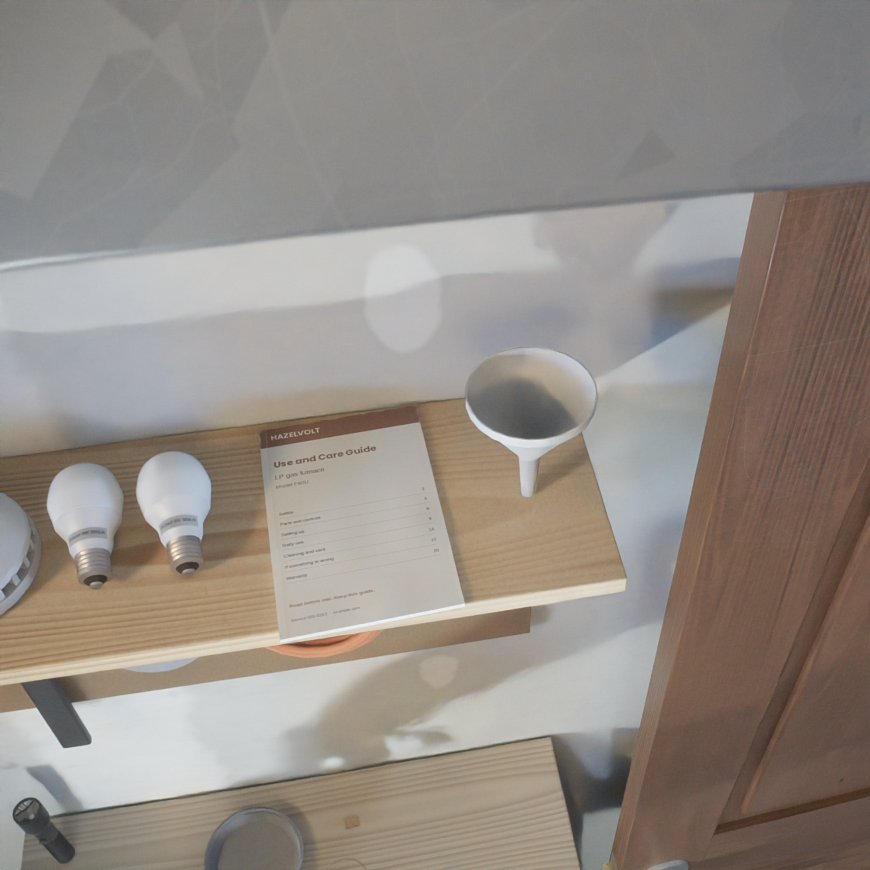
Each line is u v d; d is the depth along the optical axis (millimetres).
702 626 837
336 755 1399
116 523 798
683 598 814
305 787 1412
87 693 1138
